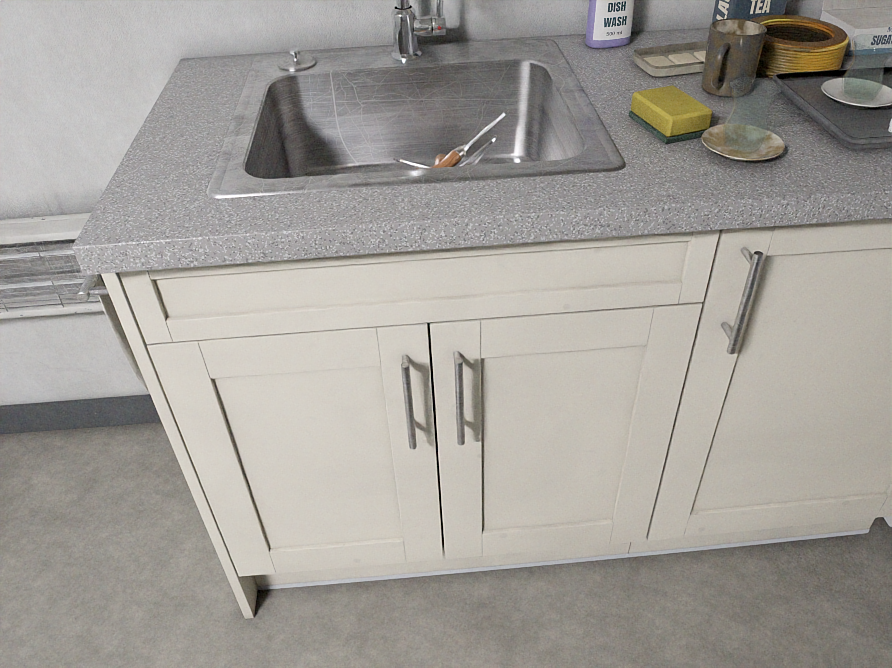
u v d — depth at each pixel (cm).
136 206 90.6
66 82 132.2
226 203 90.3
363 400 110.2
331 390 108.3
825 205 88.6
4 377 175.7
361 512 127.7
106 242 84.4
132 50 129.7
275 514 126.1
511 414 114.8
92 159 142.2
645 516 134.1
